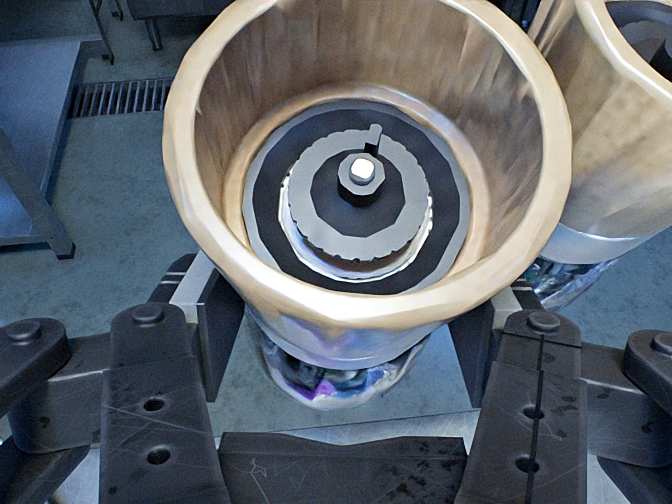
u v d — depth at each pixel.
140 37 2.224
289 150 0.109
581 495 0.056
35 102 1.833
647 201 0.107
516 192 0.089
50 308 1.524
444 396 1.376
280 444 0.073
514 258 0.074
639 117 0.088
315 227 0.100
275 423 1.341
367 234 0.099
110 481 0.057
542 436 0.064
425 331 0.083
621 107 0.089
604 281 1.559
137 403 0.069
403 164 0.104
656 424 0.089
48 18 2.312
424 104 0.110
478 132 0.103
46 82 1.891
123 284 1.566
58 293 1.551
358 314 0.072
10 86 1.883
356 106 0.111
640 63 0.084
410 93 0.111
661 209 0.109
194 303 0.104
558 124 0.080
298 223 0.100
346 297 0.072
